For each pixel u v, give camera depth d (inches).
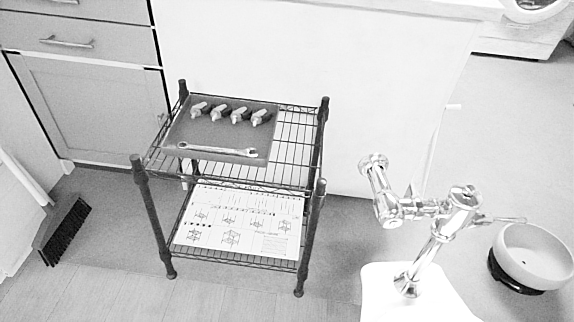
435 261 54.34
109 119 52.27
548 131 81.30
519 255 53.11
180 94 44.54
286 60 42.15
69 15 41.29
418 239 57.08
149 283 48.67
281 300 48.23
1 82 46.91
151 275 49.53
